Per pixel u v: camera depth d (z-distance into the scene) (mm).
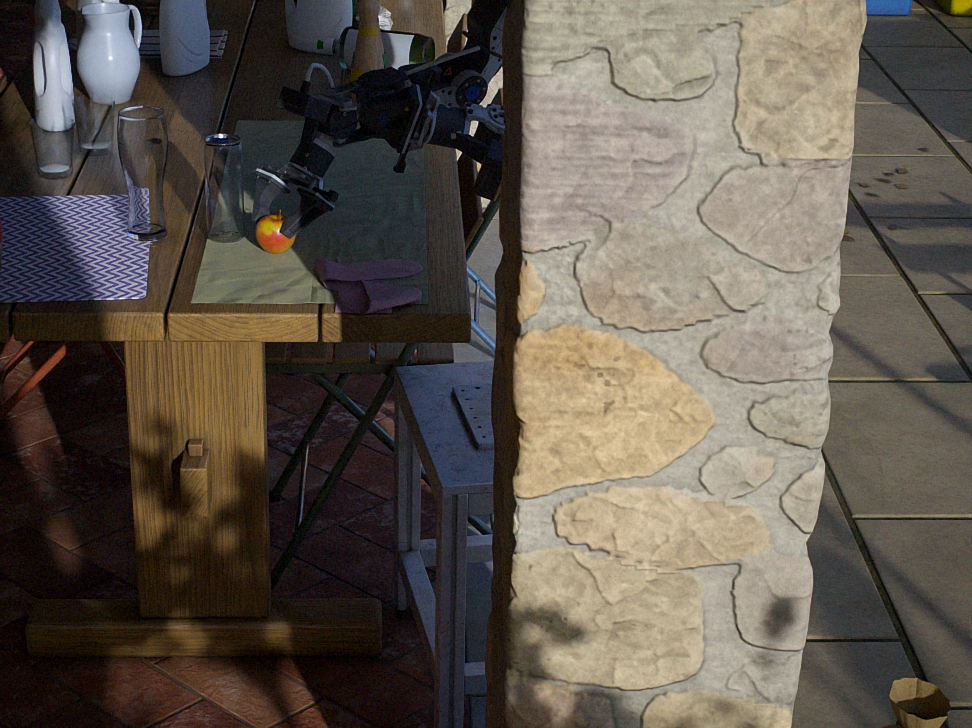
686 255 2022
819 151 1978
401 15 4347
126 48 3608
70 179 3236
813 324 2065
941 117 6425
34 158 3335
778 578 2177
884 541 3731
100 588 3503
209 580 3250
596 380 2079
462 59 3035
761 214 2008
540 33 1919
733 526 2152
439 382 3213
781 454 2127
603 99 1956
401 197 3184
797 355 2073
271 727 3117
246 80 3822
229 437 3145
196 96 3710
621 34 1924
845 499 3893
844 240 5297
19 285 2781
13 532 3685
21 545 3640
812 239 2022
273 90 3760
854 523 3807
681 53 1934
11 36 7131
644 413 2094
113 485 3873
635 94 1952
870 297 4908
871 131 6261
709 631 2214
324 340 2732
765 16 1924
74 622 3262
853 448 4107
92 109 3614
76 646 3273
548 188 1986
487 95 5347
